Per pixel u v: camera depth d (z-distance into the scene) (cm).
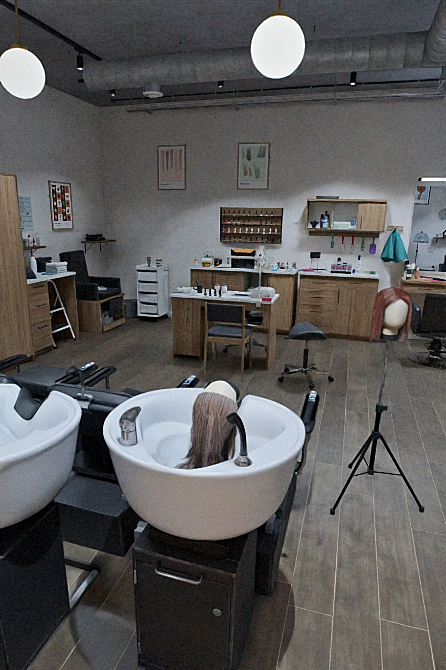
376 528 231.5
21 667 150.0
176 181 641.3
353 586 194.4
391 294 219.3
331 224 574.3
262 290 459.9
